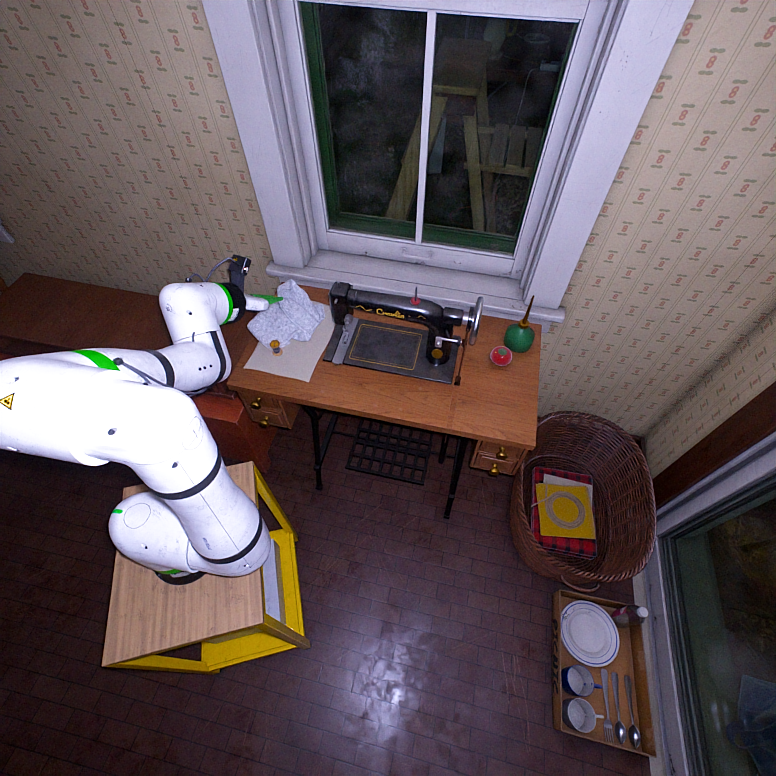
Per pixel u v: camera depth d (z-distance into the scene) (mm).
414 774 1357
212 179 1307
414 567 1694
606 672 1501
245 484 1144
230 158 1237
